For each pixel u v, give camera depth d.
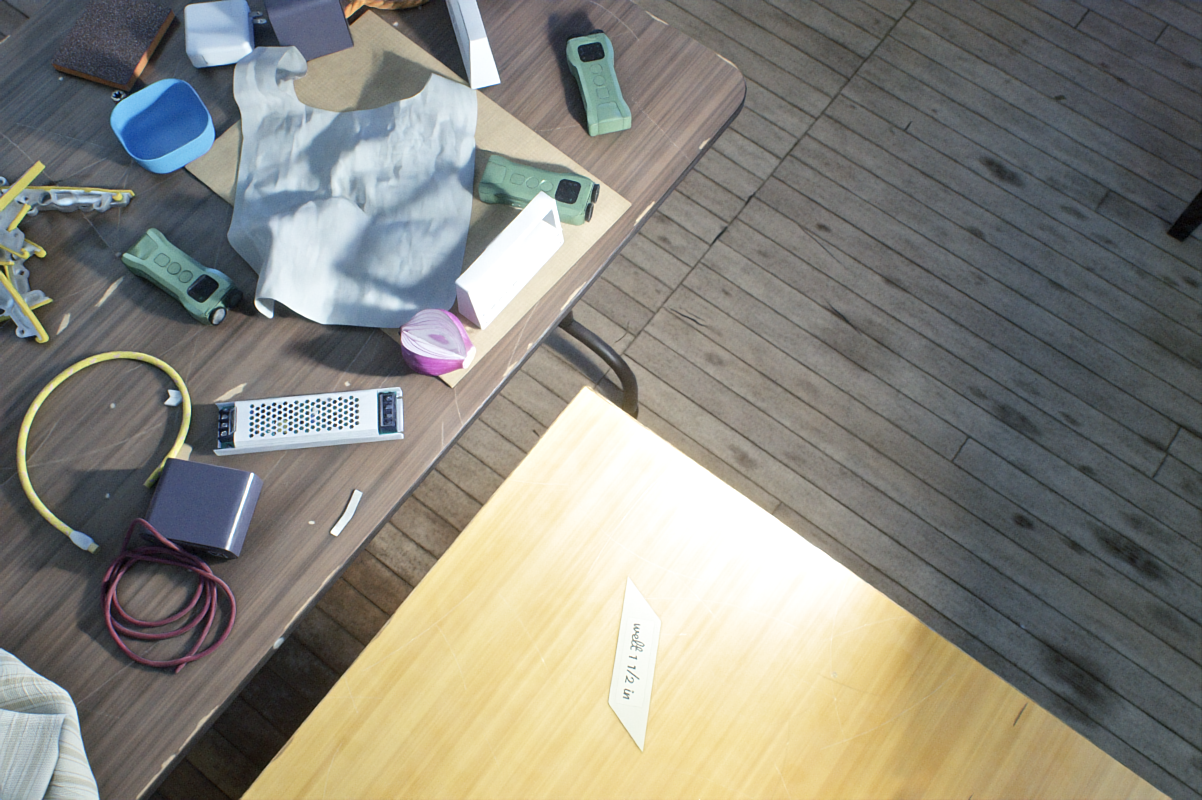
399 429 1.174
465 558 1.099
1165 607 1.849
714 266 2.087
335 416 1.159
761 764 1.028
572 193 1.252
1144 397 1.989
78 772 1.015
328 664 1.810
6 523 1.138
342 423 1.156
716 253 2.097
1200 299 2.061
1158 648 1.824
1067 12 2.308
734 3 2.317
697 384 1.996
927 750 1.033
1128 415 1.976
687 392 1.990
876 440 1.957
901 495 1.919
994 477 1.932
